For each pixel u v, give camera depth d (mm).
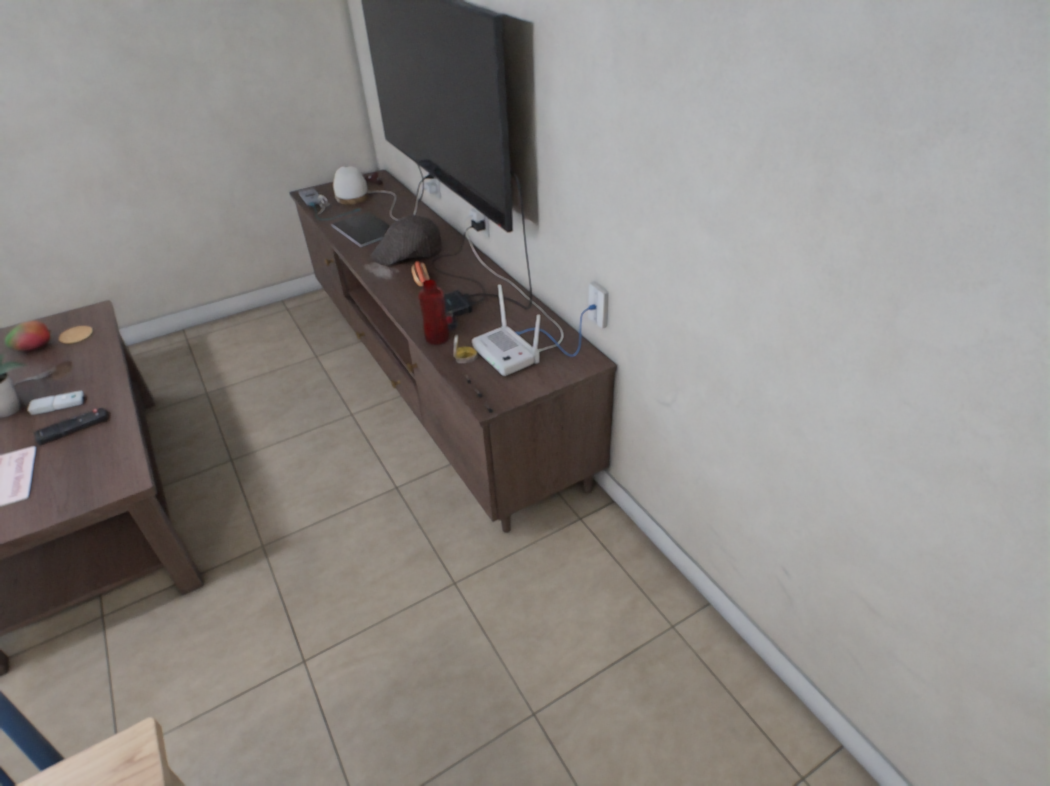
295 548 2131
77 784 914
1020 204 886
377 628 1905
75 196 2635
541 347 1989
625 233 1658
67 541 2008
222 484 2356
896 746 1476
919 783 1456
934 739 1370
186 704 1758
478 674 1791
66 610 1989
